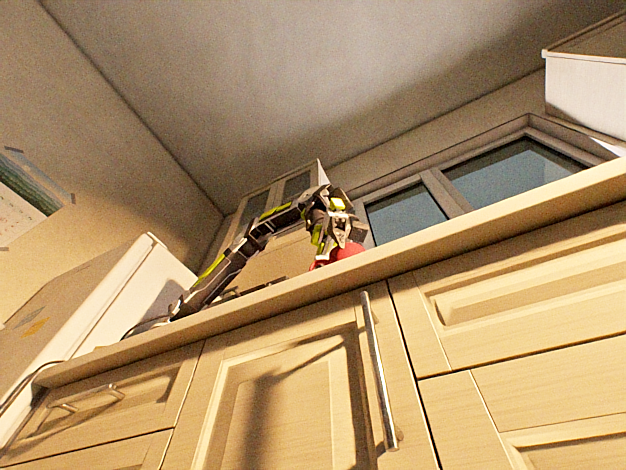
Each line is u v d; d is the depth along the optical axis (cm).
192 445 35.2
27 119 132.7
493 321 29.9
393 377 30.2
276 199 150.2
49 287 105.6
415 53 182.4
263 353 41.7
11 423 55.5
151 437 39.1
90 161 154.7
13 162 120.8
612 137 115.8
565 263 31.3
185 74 187.2
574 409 22.1
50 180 131.9
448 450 23.7
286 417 32.4
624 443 20.2
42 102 142.4
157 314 94.0
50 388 61.3
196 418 38.0
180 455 35.0
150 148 202.3
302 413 31.9
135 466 36.9
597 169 33.3
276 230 81.9
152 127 208.3
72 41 174.0
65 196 135.4
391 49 180.7
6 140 121.6
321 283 41.6
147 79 188.6
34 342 70.4
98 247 141.0
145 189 183.6
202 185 239.1
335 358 35.4
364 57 183.2
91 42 175.3
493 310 31.2
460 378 27.2
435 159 174.2
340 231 53.3
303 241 112.2
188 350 49.5
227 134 212.6
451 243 37.2
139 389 48.1
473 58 184.8
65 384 60.2
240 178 235.7
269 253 115.9
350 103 200.6
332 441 28.4
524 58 185.3
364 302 34.0
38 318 83.5
